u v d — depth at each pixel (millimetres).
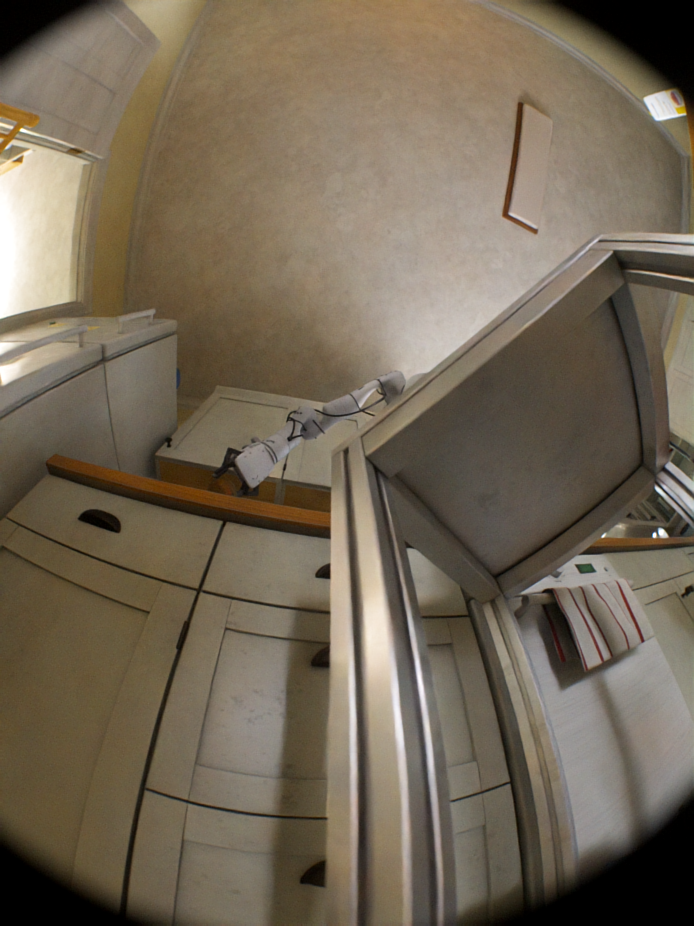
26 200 1140
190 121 1085
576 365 244
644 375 212
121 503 506
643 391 229
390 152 1271
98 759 146
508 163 1182
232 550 485
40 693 179
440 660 366
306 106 1081
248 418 1537
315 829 140
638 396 245
